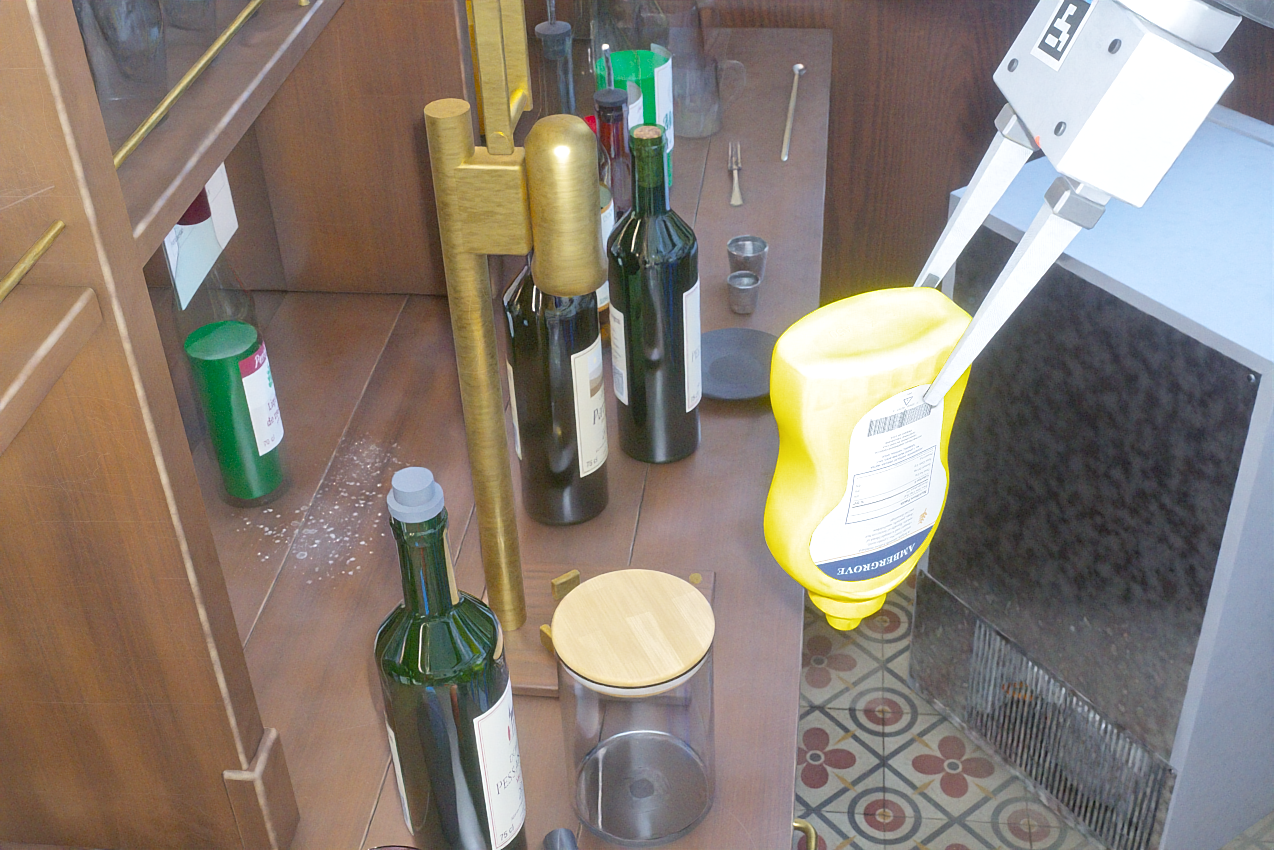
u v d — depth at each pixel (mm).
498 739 896
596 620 951
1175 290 1658
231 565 1251
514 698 1116
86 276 746
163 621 882
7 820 1011
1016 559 2010
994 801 2181
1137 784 1961
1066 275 1745
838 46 2191
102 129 731
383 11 1409
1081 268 1721
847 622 796
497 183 934
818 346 680
